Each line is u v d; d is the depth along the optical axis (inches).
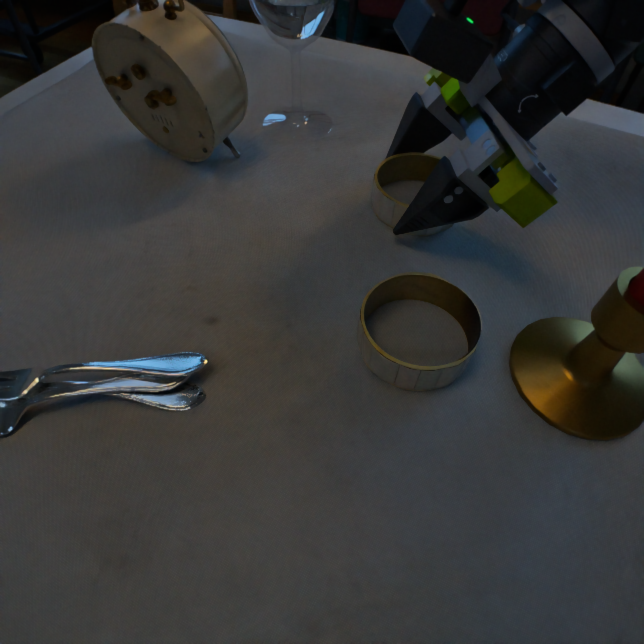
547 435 9.22
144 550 7.84
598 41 9.03
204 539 7.98
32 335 10.56
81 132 15.53
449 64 9.33
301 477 8.67
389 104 16.60
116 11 68.54
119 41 11.57
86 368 9.39
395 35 71.89
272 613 7.31
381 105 16.58
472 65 9.40
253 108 16.68
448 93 11.47
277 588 7.53
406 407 9.58
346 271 11.88
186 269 11.86
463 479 8.67
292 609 7.35
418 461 8.88
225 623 7.20
